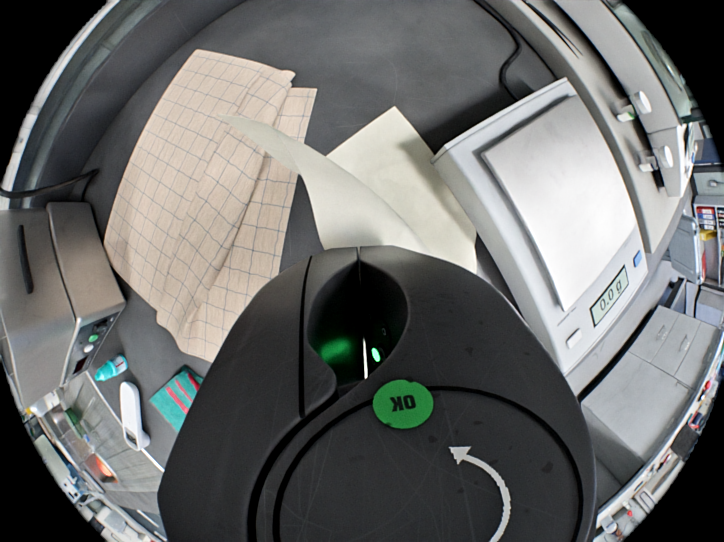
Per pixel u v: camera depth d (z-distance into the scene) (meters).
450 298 0.056
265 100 0.200
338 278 0.076
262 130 0.120
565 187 0.162
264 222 0.233
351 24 0.200
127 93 0.190
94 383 0.274
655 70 0.074
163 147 0.218
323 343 0.067
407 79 0.212
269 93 0.200
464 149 0.170
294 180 0.227
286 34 0.201
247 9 0.190
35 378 0.090
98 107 0.161
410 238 0.125
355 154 0.224
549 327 0.191
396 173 0.227
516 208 0.167
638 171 0.181
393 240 0.122
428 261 0.079
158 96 0.207
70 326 0.140
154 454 0.294
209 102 0.212
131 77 0.172
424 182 0.228
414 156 0.224
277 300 0.058
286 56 0.207
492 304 0.052
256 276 0.240
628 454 0.618
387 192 0.229
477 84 0.211
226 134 0.210
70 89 0.096
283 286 0.065
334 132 0.222
